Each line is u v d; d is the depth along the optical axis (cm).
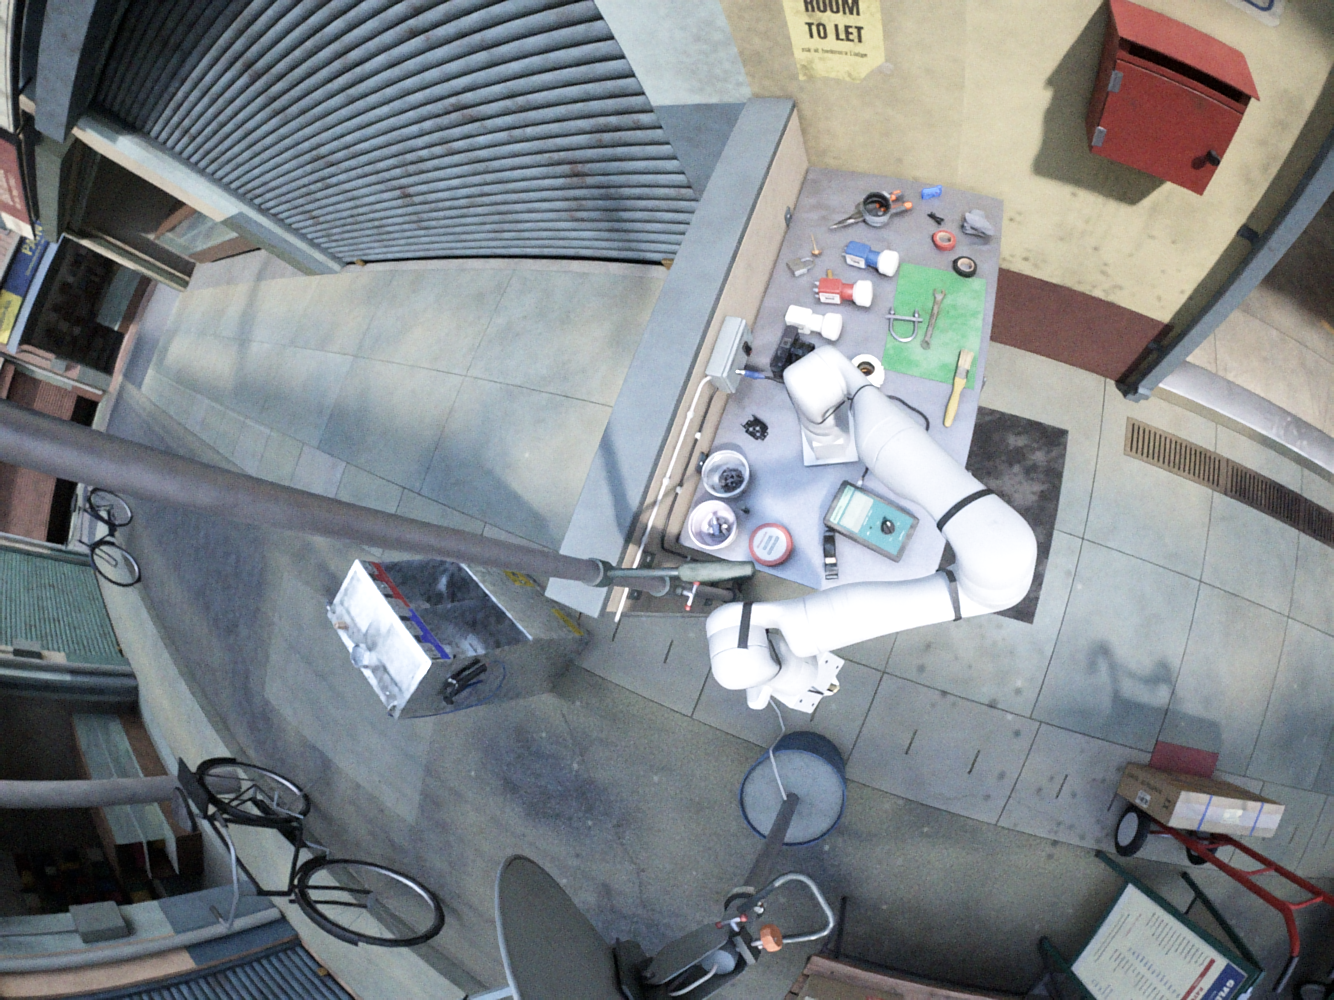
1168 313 105.4
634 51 99.5
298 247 291.8
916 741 157.7
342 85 130.8
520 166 176.0
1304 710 94.9
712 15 82.6
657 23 88.5
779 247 122.2
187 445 396.1
